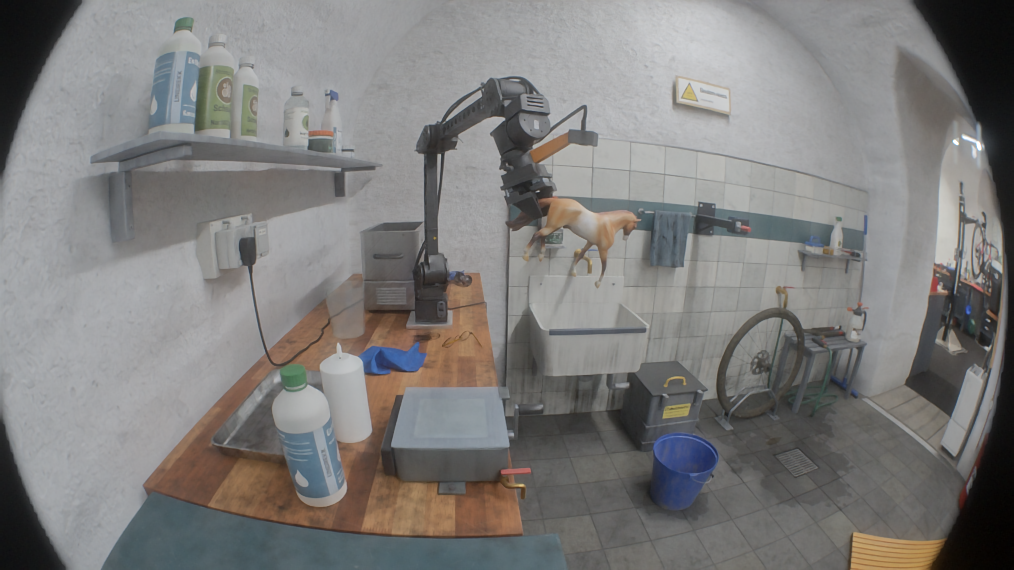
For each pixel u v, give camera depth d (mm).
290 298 1223
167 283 593
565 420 2166
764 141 1901
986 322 2280
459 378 893
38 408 227
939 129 1336
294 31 848
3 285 161
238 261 751
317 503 473
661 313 2105
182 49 362
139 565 221
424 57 1680
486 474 551
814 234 2053
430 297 1191
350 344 1055
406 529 460
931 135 1396
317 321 1222
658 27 1694
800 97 1824
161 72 355
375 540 357
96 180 367
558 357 1690
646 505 1481
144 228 514
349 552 335
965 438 975
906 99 1271
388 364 911
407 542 359
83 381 342
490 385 865
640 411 1884
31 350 232
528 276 1989
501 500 525
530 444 1952
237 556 293
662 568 1140
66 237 314
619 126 1842
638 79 1773
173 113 387
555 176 1862
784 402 2171
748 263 2067
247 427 635
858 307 1944
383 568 321
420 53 1672
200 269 717
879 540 854
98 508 306
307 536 346
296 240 1243
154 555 247
